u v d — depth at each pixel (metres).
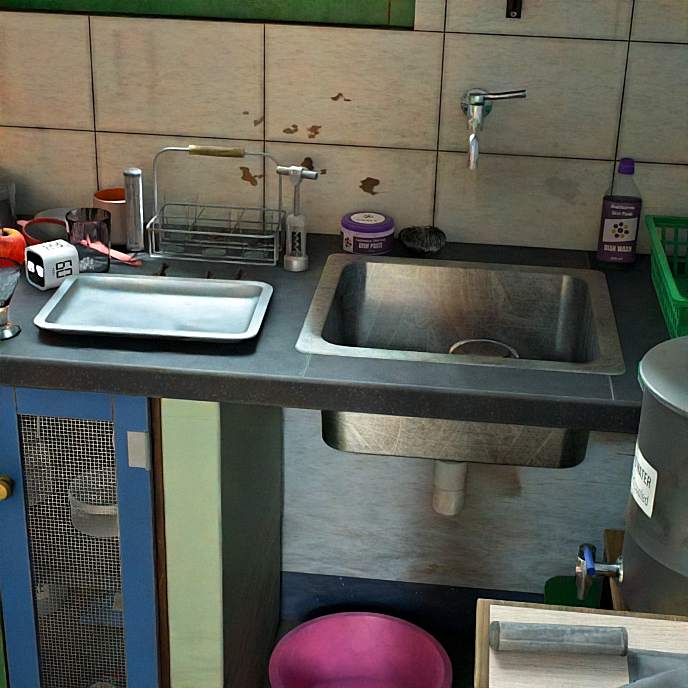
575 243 2.191
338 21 2.114
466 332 2.124
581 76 2.076
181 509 1.827
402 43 2.087
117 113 2.189
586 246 2.191
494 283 2.088
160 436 1.784
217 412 1.758
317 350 1.760
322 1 2.104
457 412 1.658
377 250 2.126
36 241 2.041
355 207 2.209
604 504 2.388
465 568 2.479
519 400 1.642
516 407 1.646
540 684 1.240
